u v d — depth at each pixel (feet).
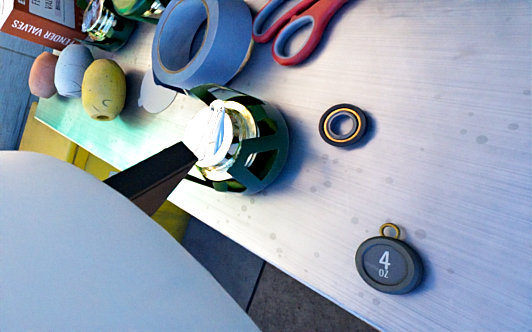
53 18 2.329
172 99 1.643
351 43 1.072
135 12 1.679
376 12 1.033
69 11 2.425
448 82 0.875
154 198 0.220
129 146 1.837
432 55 0.911
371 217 0.950
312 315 3.670
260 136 1.142
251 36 1.319
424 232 0.859
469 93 0.841
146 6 1.647
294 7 1.203
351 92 1.046
